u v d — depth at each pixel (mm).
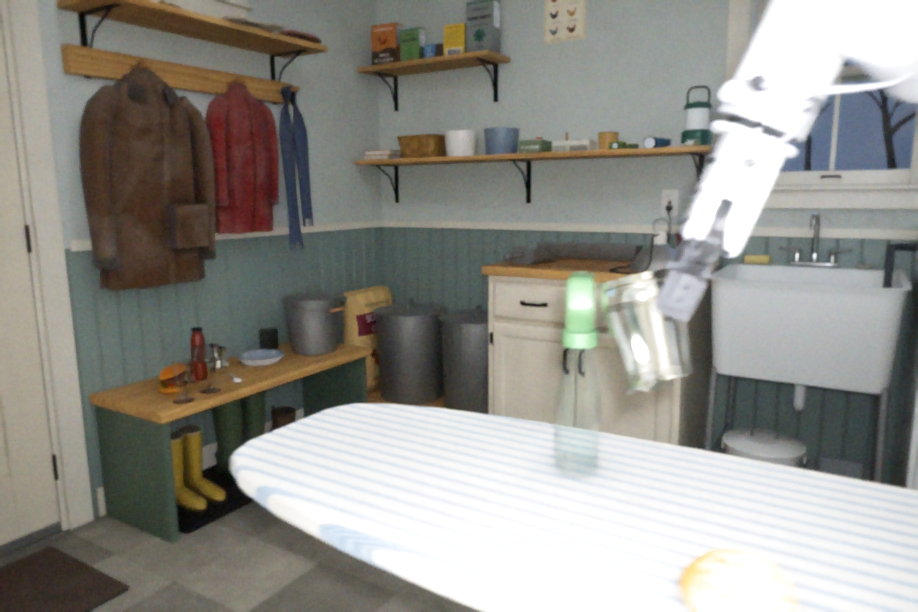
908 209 2390
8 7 2025
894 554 543
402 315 3147
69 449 2279
